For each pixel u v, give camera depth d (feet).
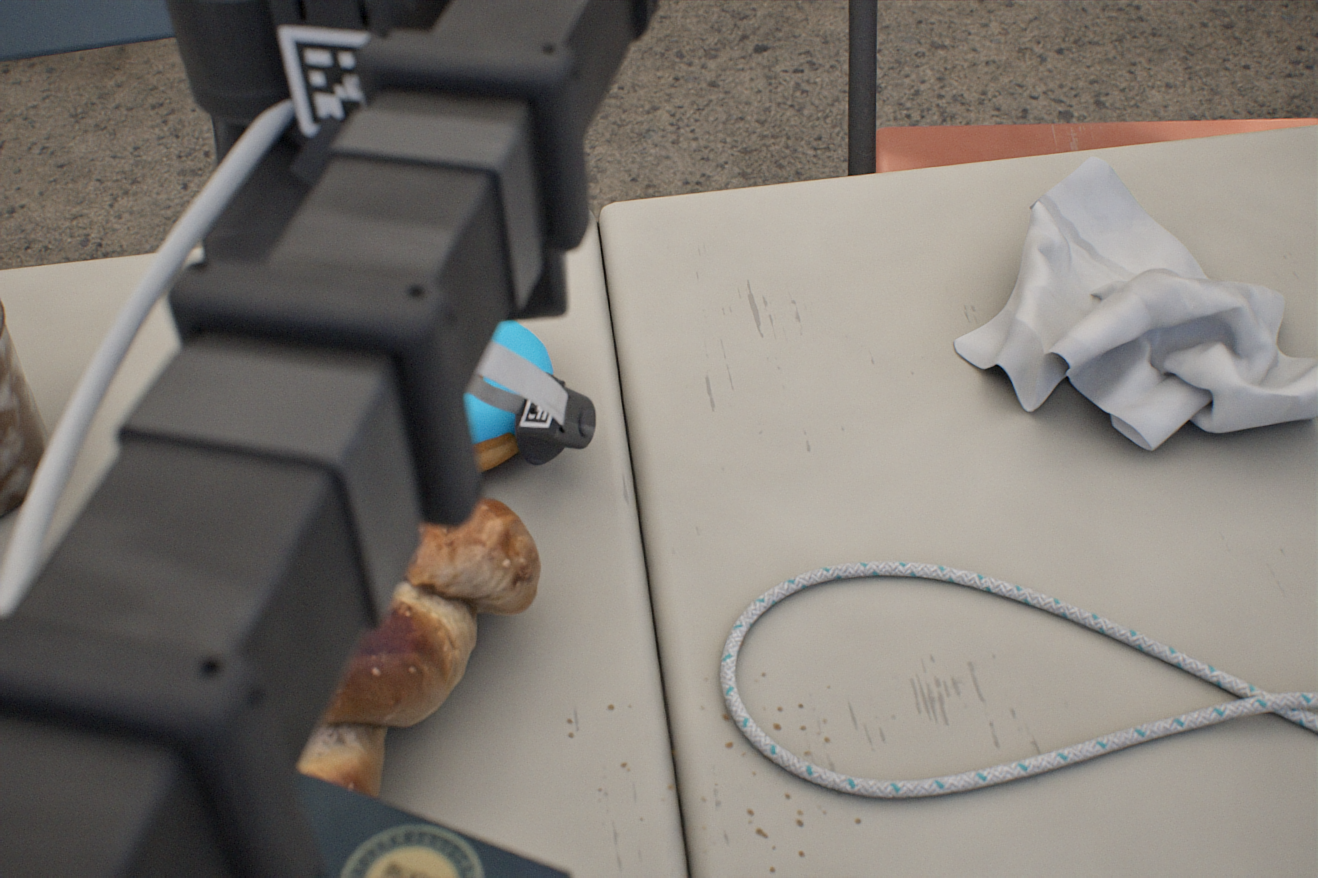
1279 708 1.953
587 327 2.581
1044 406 2.390
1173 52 7.613
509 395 2.192
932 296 2.587
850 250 2.685
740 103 7.512
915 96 7.470
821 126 7.337
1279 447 2.302
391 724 1.930
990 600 2.131
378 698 1.865
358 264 0.973
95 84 7.966
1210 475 2.271
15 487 2.334
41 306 2.702
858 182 2.822
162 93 7.869
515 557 2.027
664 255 2.704
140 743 0.711
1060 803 1.905
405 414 0.925
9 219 7.176
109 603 0.780
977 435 2.355
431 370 0.908
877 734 1.989
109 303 2.697
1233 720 1.974
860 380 2.454
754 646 2.099
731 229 2.745
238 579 0.786
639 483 2.344
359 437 0.855
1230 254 2.620
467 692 2.072
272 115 1.365
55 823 0.684
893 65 7.672
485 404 2.294
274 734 0.743
